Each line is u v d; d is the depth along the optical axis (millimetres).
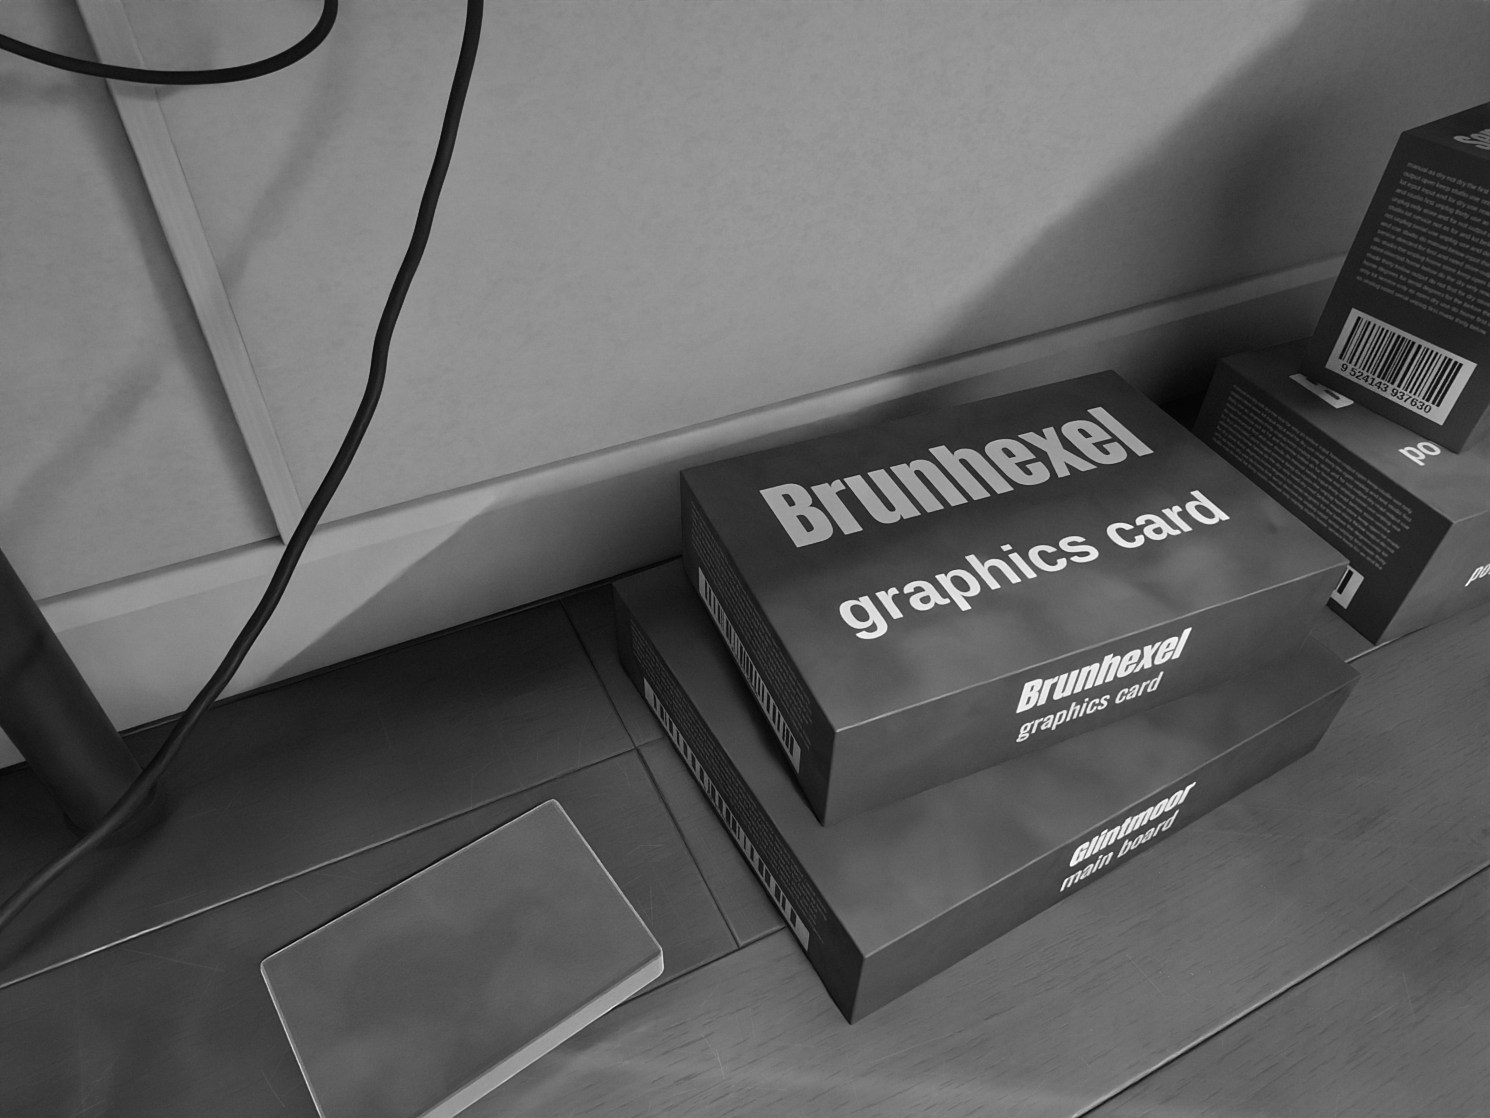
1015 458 591
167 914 527
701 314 635
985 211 689
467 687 644
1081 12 625
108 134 438
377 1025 463
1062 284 767
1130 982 512
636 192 565
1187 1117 465
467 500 629
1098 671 500
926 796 508
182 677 609
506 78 497
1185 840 573
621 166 552
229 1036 483
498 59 490
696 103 549
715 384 675
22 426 495
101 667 580
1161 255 798
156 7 418
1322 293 907
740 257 622
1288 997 508
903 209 656
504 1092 467
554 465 650
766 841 514
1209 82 709
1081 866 524
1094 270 774
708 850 562
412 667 656
